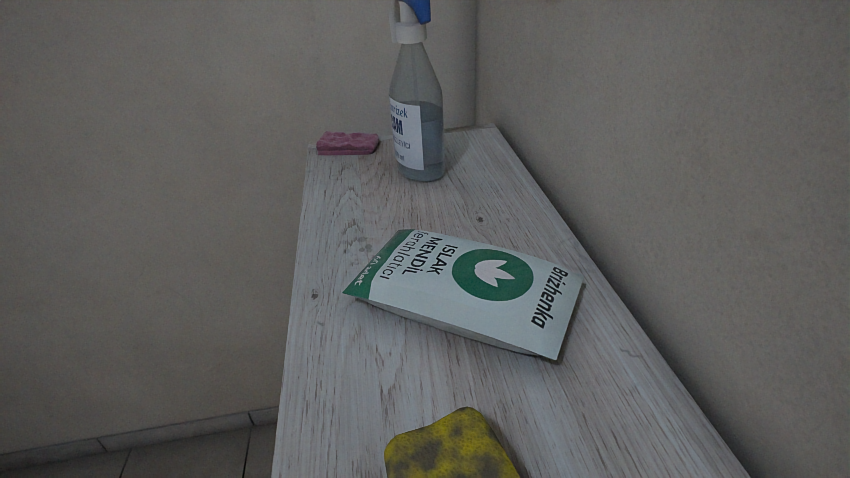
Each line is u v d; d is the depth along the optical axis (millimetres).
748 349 298
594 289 441
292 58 828
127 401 1251
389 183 626
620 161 417
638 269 412
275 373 1277
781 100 251
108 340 1124
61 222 938
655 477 300
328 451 326
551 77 542
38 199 904
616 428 328
